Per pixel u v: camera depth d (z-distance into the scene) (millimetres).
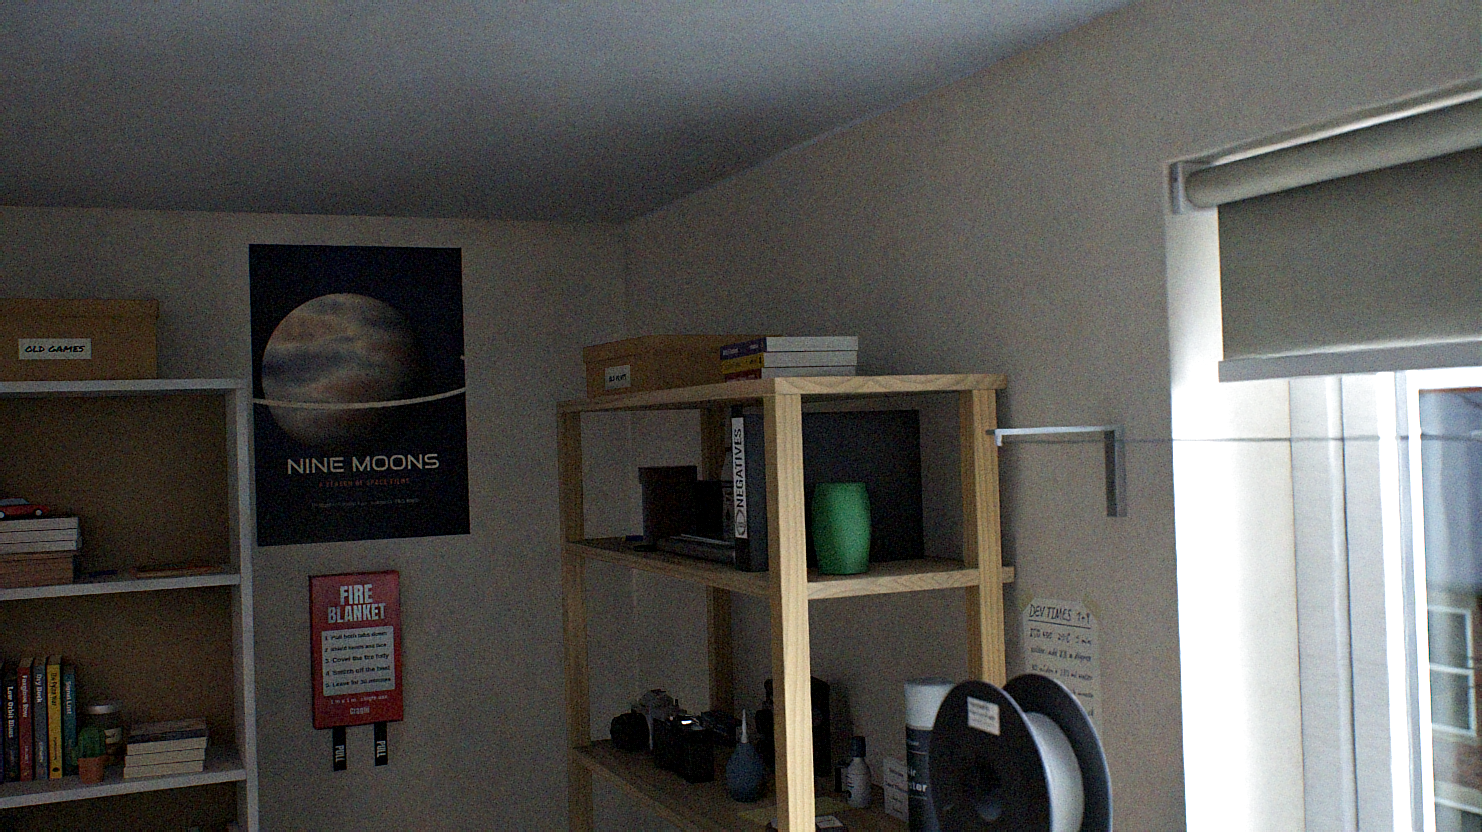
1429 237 1282
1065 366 1697
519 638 3024
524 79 1848
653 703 2389
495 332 3020
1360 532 1522
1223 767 1542
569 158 2385
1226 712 1546
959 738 1360
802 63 1814
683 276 2820
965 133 1881
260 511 2823
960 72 1882
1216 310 1554
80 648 2665
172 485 2734
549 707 3046
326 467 2874
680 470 2293
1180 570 1526
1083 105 1653
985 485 1775
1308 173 1365
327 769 2864
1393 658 1496
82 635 2667
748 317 2537
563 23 1603
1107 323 1623
